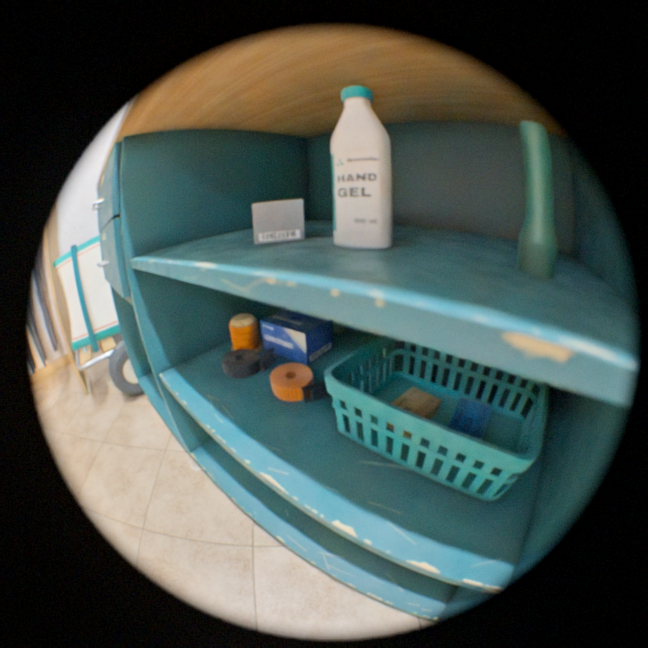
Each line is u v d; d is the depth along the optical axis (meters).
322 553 0.407
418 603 0.277
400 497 0.286
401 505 0.275
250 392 0.488
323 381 0.518
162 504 0.555
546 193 0.146
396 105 0.404
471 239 0.377
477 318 0.101
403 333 0.125
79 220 1.070
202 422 0.411
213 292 0.611
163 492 0.596
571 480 0.156
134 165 0.356
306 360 0.562
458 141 0.458
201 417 0.421
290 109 0.428
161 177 0.418
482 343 0.102
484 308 0.111
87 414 0.832
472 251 0.261
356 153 0.213
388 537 0.236
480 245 0.316
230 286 0.201
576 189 0.304
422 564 0.197
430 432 0.269
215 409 0.442
